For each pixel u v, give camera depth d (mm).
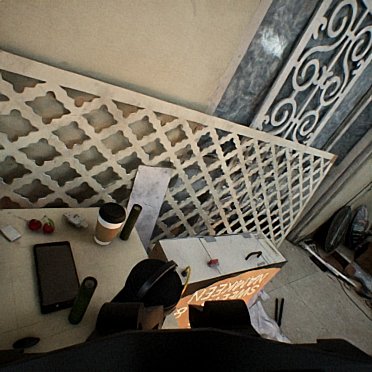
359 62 1256
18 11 535
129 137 808
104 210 580
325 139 1653
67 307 476
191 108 921
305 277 2322
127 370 77
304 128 1441
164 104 811
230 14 763
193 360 78
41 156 763
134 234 711
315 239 3074
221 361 78
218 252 875
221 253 878
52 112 697
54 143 699
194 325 164
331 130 1613
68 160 744
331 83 1290
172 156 939
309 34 978
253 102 1104
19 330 418
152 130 900
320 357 79
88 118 758
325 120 1430
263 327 1644
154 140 933
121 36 659
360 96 1515
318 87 1211
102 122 788
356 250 3356
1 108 596
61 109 703
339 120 1580
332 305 2159
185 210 1385
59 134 746
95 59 664
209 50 806
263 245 1037
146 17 658
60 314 464
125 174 873
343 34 1078
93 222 680
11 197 714
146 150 945
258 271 923
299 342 1677
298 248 2707
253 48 922
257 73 1008
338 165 2341
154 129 902
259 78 1030
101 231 598
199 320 143
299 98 1242
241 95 1043
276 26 909
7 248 520
